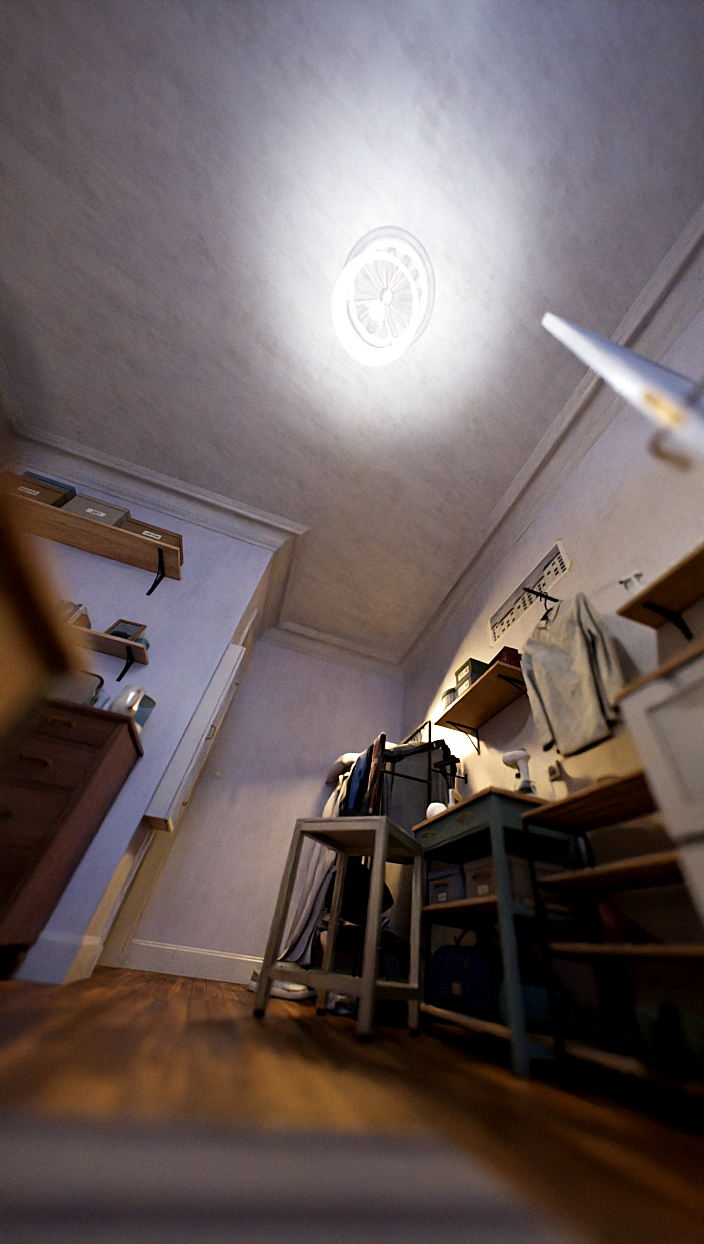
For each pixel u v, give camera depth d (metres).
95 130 1.755
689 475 1.600
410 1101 0.702
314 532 3.274
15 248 2.099
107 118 1.725
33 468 2.908
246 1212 0.331
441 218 1.836
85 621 2.144
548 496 2.642
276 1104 0.593
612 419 2.224
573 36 1.450
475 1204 0.395
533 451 2.580
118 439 2.852
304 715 3.817
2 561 0.348
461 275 1.976
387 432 2.596
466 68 1.526
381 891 1.445
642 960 1.099
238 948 2.568
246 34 1.526
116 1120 0.468
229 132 1.715
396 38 1.495
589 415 2.351
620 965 1.258
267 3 1.471
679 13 1.393
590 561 2.029
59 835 1.311
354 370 2.347
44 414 2.774
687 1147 0.684
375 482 2.873
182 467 2.962
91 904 1.537
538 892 1.419
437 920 1.845
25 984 1.278
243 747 3.416
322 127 1.675
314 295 2.103
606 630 1.500
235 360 2.380
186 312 2.226
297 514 3.160
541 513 2.685
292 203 1.855
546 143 1.639
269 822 3.109
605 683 1.399
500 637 2.691
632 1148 0.639
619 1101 0.936
